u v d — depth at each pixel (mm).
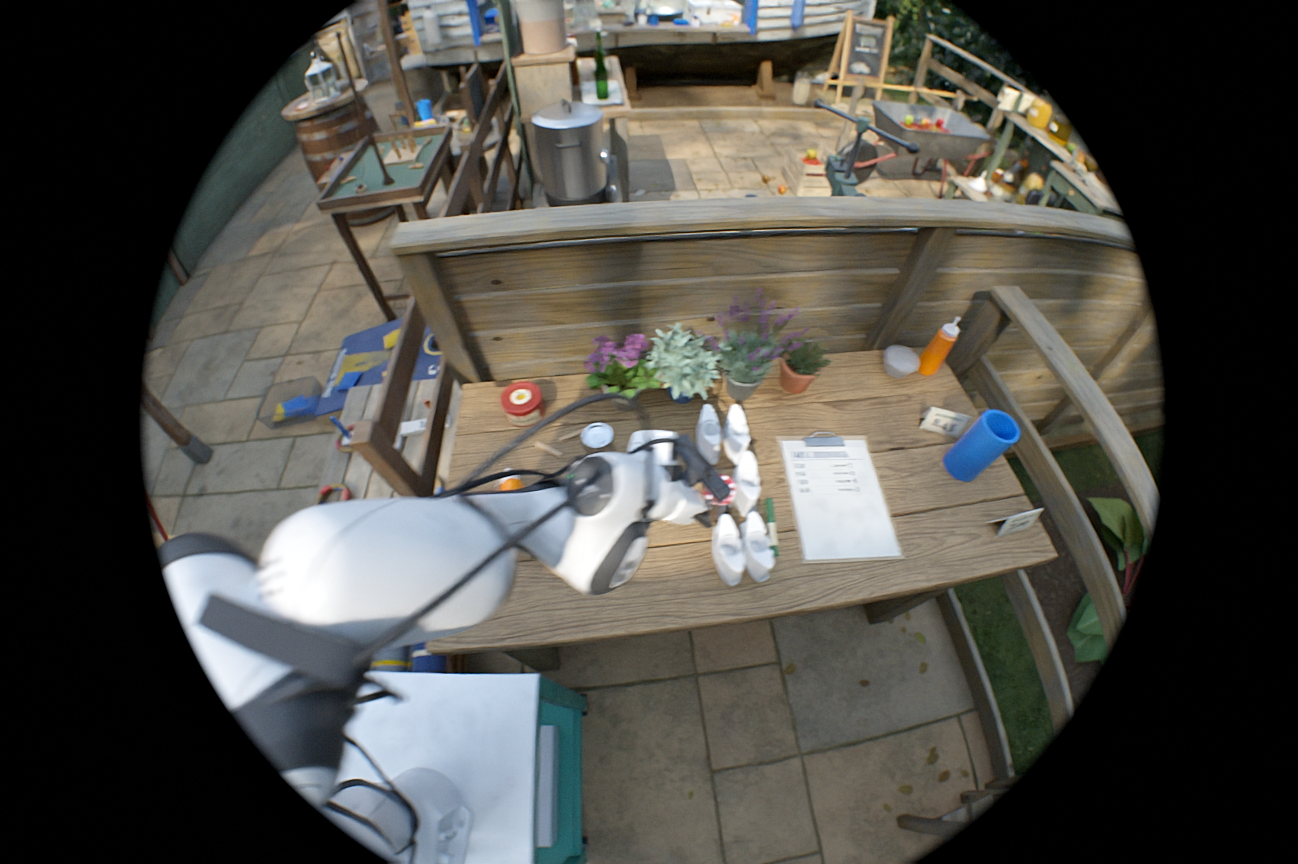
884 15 6528
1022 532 947
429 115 2903
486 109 2053
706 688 1461
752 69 4634
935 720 1379
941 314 1361
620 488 490
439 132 2380
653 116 4302
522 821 628
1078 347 1601
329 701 222
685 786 1287
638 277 1129
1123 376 1818
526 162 2345
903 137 3013
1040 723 1369
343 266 2870
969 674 1425
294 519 258
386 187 2009
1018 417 1195
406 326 1108
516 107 2109
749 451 1076
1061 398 1898
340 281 2768
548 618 847
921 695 1428
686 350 1061
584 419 1128
